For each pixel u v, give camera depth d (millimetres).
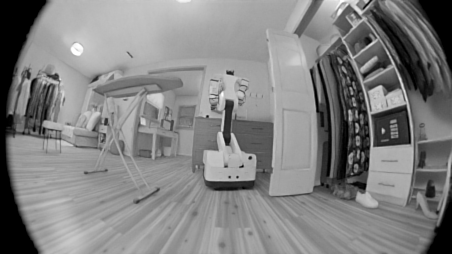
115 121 2254
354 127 739
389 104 358
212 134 1888
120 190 606
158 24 1320
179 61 2517
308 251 264
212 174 1119
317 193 935
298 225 489
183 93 4716
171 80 749
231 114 1600
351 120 732
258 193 1110
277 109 1078
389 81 355
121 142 1999
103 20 582
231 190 1184
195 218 580
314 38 1458
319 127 1264
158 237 329
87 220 155
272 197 988
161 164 2071
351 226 293
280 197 973
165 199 741
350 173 676
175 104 4835
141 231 319
